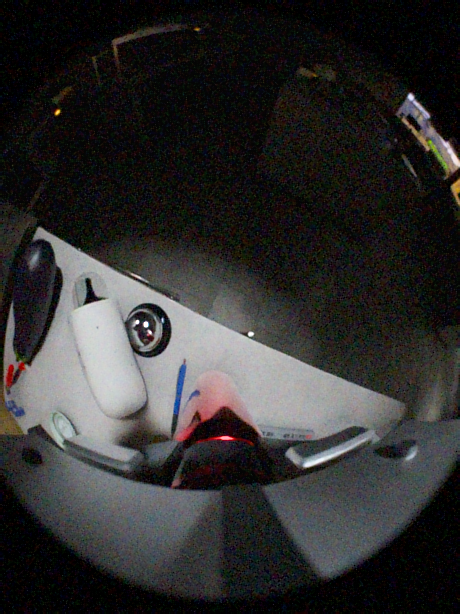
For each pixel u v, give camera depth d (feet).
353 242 4.642
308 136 2.592
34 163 2.788
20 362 0.783
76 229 4.097
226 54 2.945
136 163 4.545
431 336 4.576
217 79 4.237
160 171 4.521
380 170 2.184
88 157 4.565
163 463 0.179
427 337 4.530
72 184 4.336
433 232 5.084
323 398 0.982
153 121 4.346
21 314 0.603
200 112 5.183
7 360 0.784
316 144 2.675
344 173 2.926
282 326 4.105
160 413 0.910
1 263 0.902
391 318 4.411
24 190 3.376
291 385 0.983
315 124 2.226
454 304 3.546
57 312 0.932
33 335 0.729
